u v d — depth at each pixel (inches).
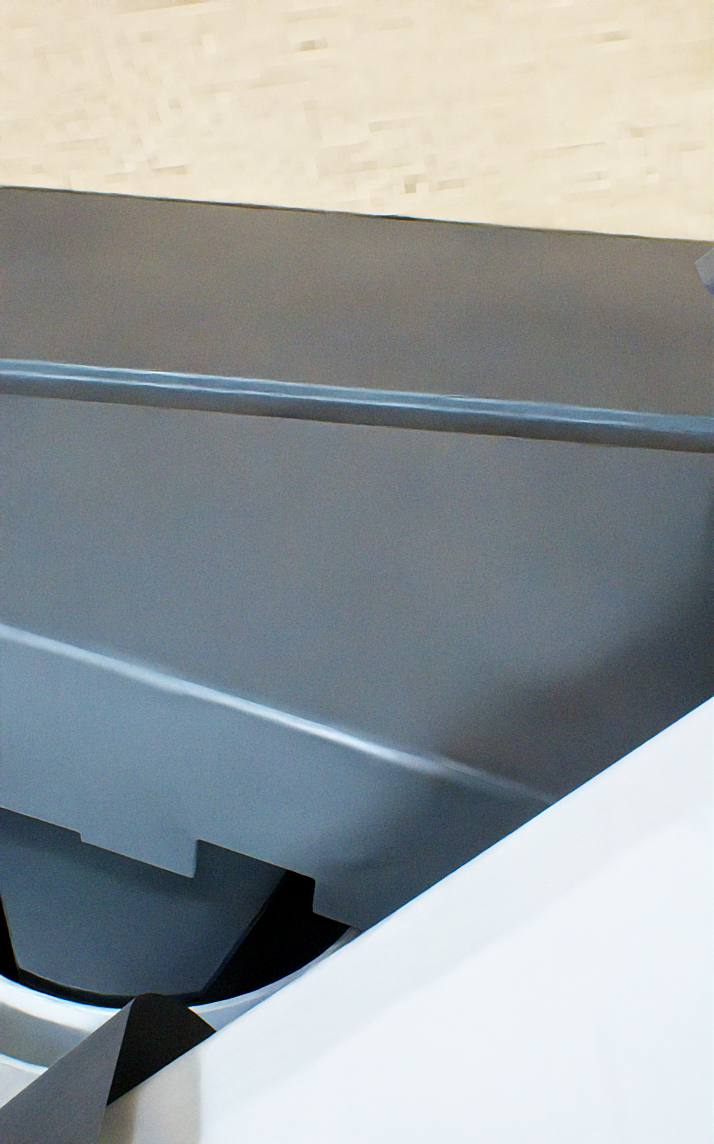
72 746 3.91
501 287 4.67
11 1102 2.56
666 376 4.35
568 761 3.62
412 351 4.38
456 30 4.69
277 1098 2.14
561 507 4.01
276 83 4.81
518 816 3.60
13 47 4.81
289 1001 2.32
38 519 3.95
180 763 3.84
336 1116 2.05
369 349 4.38
